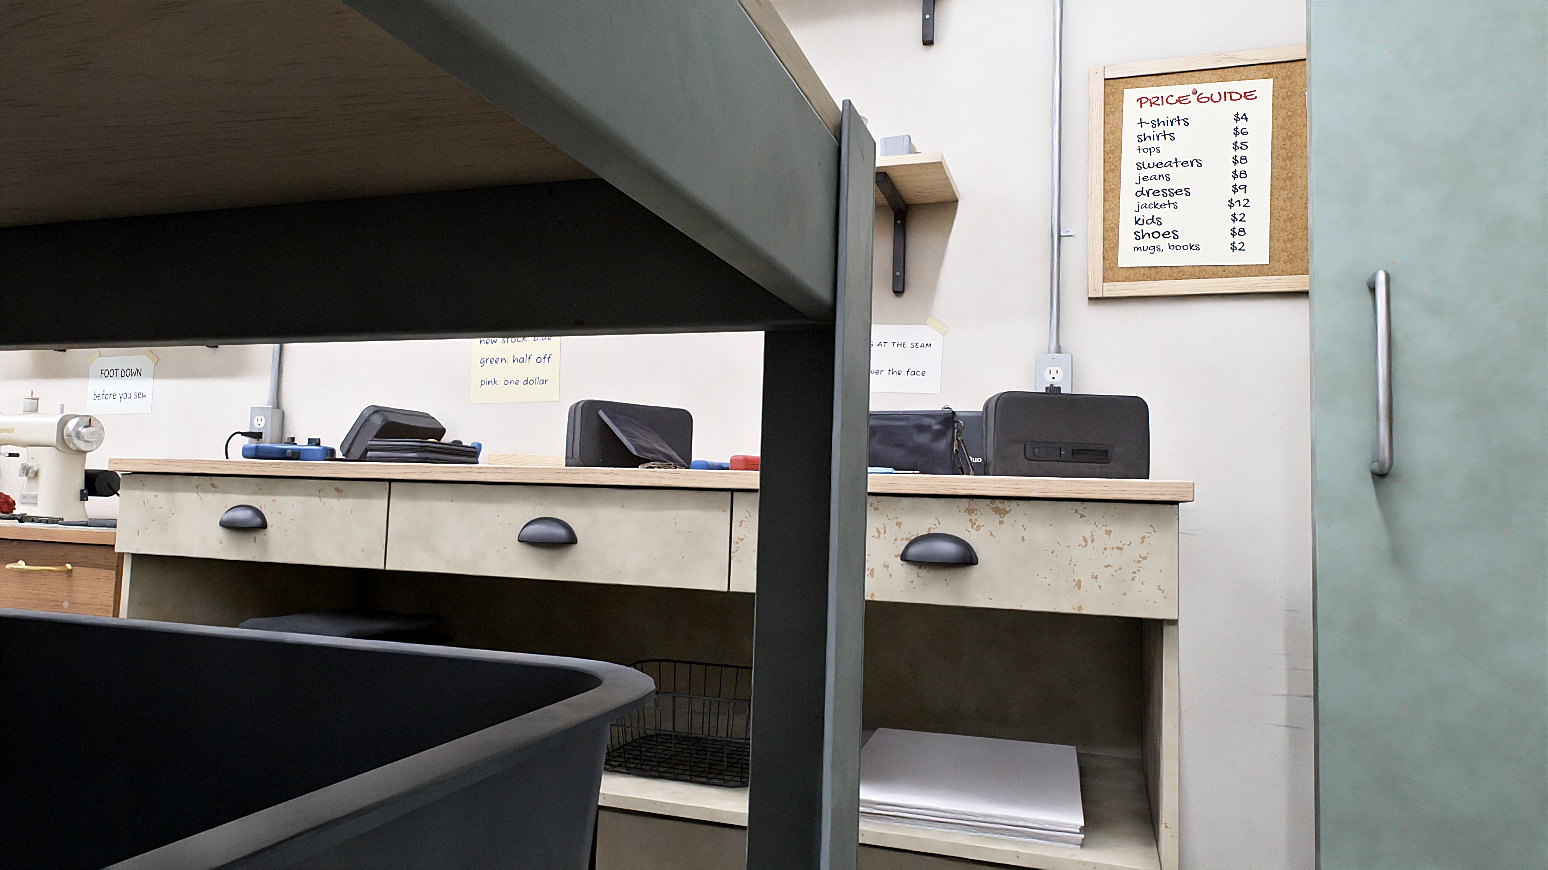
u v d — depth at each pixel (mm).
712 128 203
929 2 2035
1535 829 1253
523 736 224
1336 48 1411
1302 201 1787
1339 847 1325
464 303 363
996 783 1485
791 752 324
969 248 1984
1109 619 1831
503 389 2303
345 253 382
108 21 241
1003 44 1998
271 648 355
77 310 426
